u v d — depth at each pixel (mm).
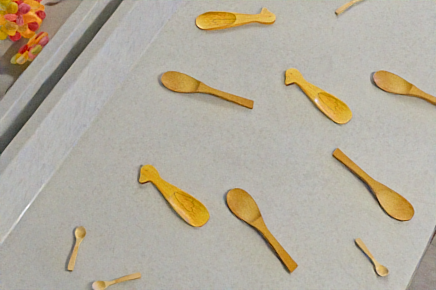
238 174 1661
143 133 1708
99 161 1675
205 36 1833
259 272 1557
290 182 1652
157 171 1655
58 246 1582
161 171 1664
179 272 1556
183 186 1647
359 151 1688
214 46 1820
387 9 1873
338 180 1654
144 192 1640
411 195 1638
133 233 1596
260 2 1882
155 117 1728
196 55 1807
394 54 1810
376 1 1884
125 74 1778
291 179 1655
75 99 1681
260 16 1852
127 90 1761
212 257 1571
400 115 1731
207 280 1548
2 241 1586
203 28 1840
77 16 1758
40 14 1833
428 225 1606
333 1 1884
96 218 1612
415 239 1591
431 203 1629
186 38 1830
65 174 1660
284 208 1623
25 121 1701
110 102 1746
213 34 1836
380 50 1815
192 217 1611
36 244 1584
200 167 1668
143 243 1586
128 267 1561
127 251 1577
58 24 1849
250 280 1549
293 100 1749
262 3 1880
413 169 1667
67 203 1628
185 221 1606
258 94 1757
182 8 1873
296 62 1799
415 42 1826
